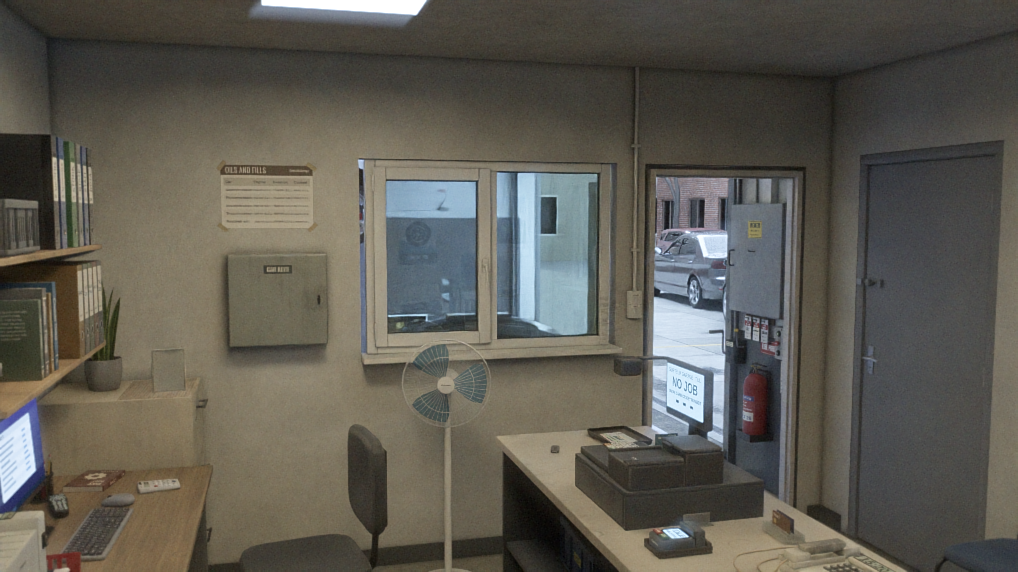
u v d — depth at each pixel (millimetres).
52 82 3801
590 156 4485
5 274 2861
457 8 3241
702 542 2161
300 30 3625
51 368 2659
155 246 3966
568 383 4555
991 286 3794
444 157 4284
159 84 3915
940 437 4127
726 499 2390
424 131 4248
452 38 3784
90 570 2495
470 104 4297
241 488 4156
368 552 4333
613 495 2390
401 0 2977
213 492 4123
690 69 4572
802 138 4803
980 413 3888
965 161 3941
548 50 4055
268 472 4183
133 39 3811
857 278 4653
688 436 2501
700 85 4615
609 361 4606
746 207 5513
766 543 2230
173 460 3581
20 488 2676
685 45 3934
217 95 3984
